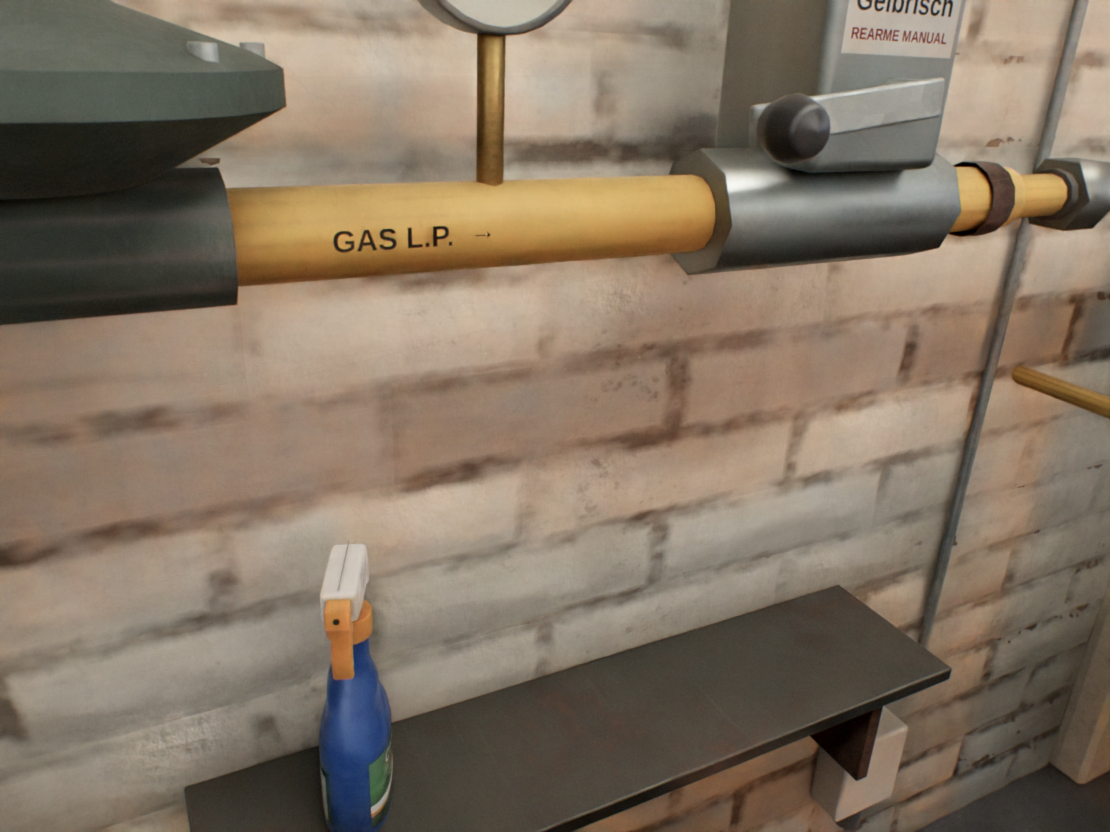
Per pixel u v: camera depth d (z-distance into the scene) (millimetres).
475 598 761
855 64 502
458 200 456
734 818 1086
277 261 419
